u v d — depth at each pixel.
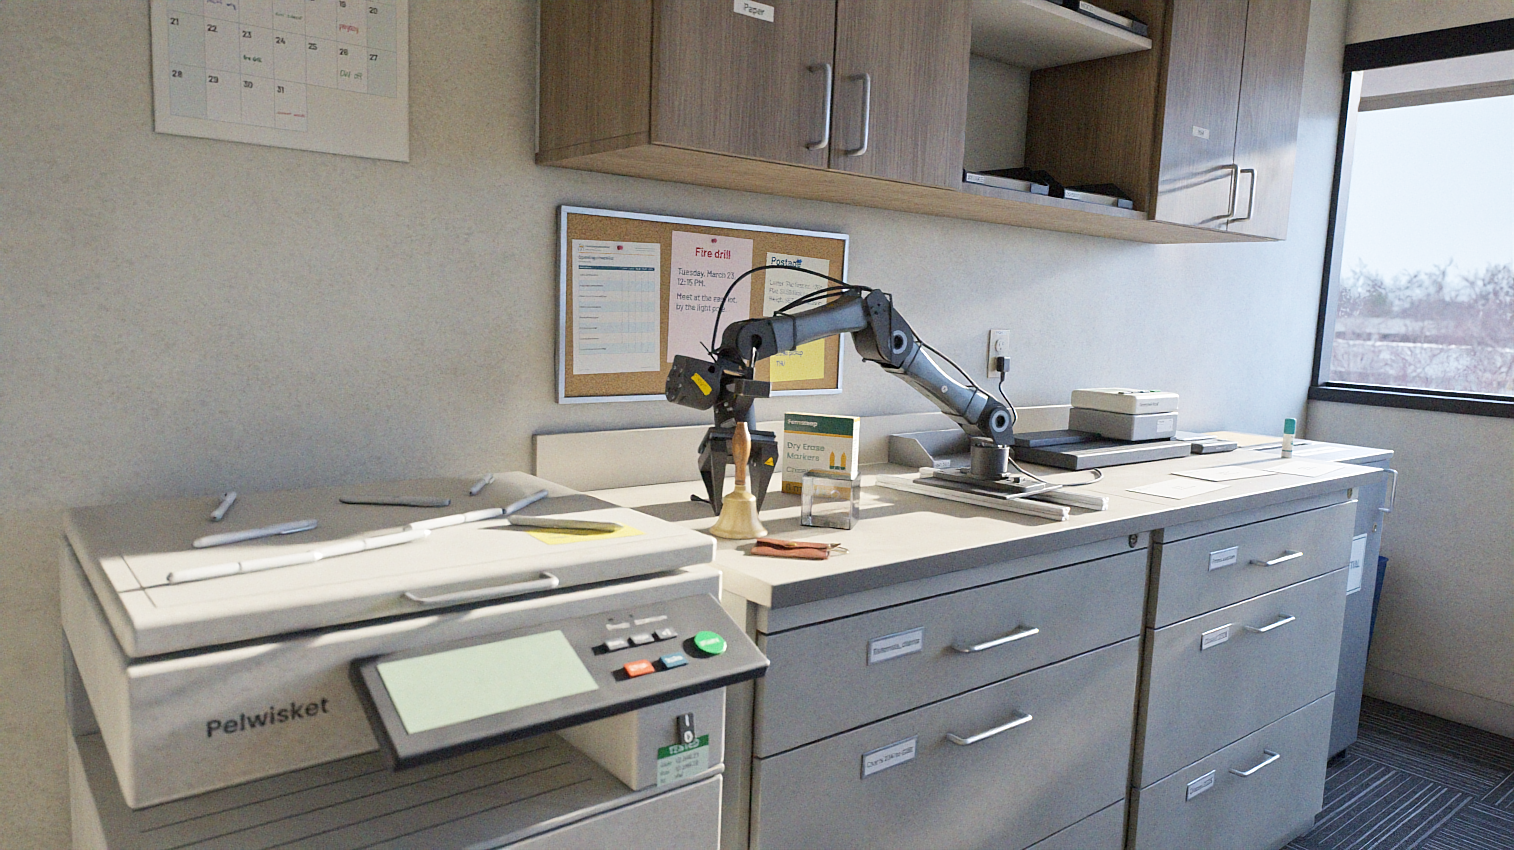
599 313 1.681
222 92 1.301
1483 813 2.604
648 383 1.760
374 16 1.407
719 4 1.356
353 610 0.902
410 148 1.465
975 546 1.414
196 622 0.822
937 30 1.626
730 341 1.502
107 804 1.033
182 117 1.277
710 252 1.808
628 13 1.357
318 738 0.889
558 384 1.647
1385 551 3.343
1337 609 2.378
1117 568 1.731
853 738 1.357
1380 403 3.322
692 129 1.353
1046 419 2.506
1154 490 1.922
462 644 0.951
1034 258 2.428
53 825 1.286
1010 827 1.621
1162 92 2.077
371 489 1.350
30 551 1.235
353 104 1.404
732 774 1.273
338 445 1.452
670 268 1.759
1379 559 3.273
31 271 1.202
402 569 0.970
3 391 1.199
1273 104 2.364
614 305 1.697
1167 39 2.063
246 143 1.330
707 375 1.467
